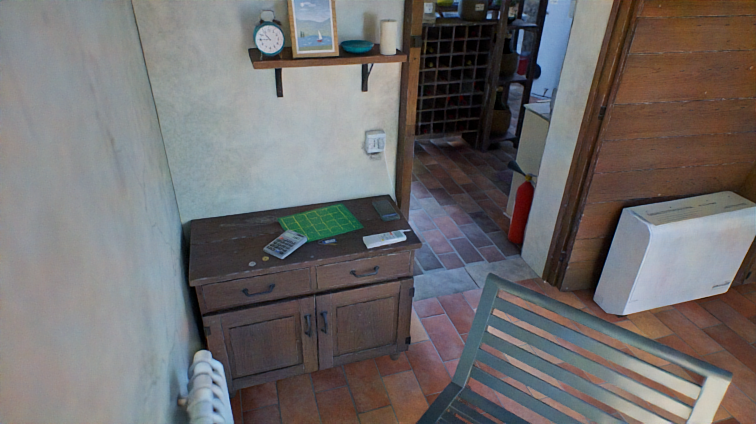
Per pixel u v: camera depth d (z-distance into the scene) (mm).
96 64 1015
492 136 4515
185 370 1618
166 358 1323
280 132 1956
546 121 2940
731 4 2082
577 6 2324
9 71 606
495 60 4057
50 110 722
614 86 2201
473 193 3800
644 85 2198
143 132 1455
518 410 2115
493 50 4332
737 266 2638
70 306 690
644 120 2296
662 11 2034
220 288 1785
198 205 2007
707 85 2266
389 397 2154
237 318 1855
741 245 2552
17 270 550
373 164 2161
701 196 2569
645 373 1455
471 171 4138
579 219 2544
